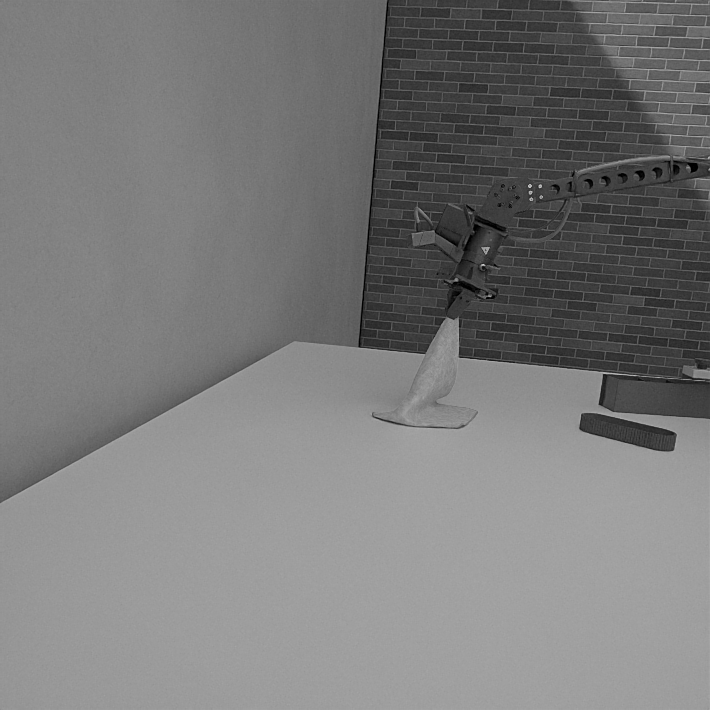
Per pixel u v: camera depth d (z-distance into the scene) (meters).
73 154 0.768
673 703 0.392
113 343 0.915
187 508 0.623
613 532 0.648
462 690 0.388
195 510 0.620
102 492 0.645
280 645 0.418
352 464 0.795
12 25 0.639
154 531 0.568
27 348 0.716
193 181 1.153
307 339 2.455
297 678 0.387
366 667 0.403
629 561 0.585
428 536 0.603
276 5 1.572
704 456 0.966
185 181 1.116
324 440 0.889
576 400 1.319
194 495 0.656
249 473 0.734
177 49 1.030
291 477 0.732
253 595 0.476
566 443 0.976
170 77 1.014
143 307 1.000
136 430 0.864
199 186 1.184
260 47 1.475
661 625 0.480
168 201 1.054
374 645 0.426
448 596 0.497
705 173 0.965
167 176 1.040
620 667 0.424
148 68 0.937
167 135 1.025
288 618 0.450
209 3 1.144
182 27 1.040
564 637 0.454
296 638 0.427
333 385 1.271
